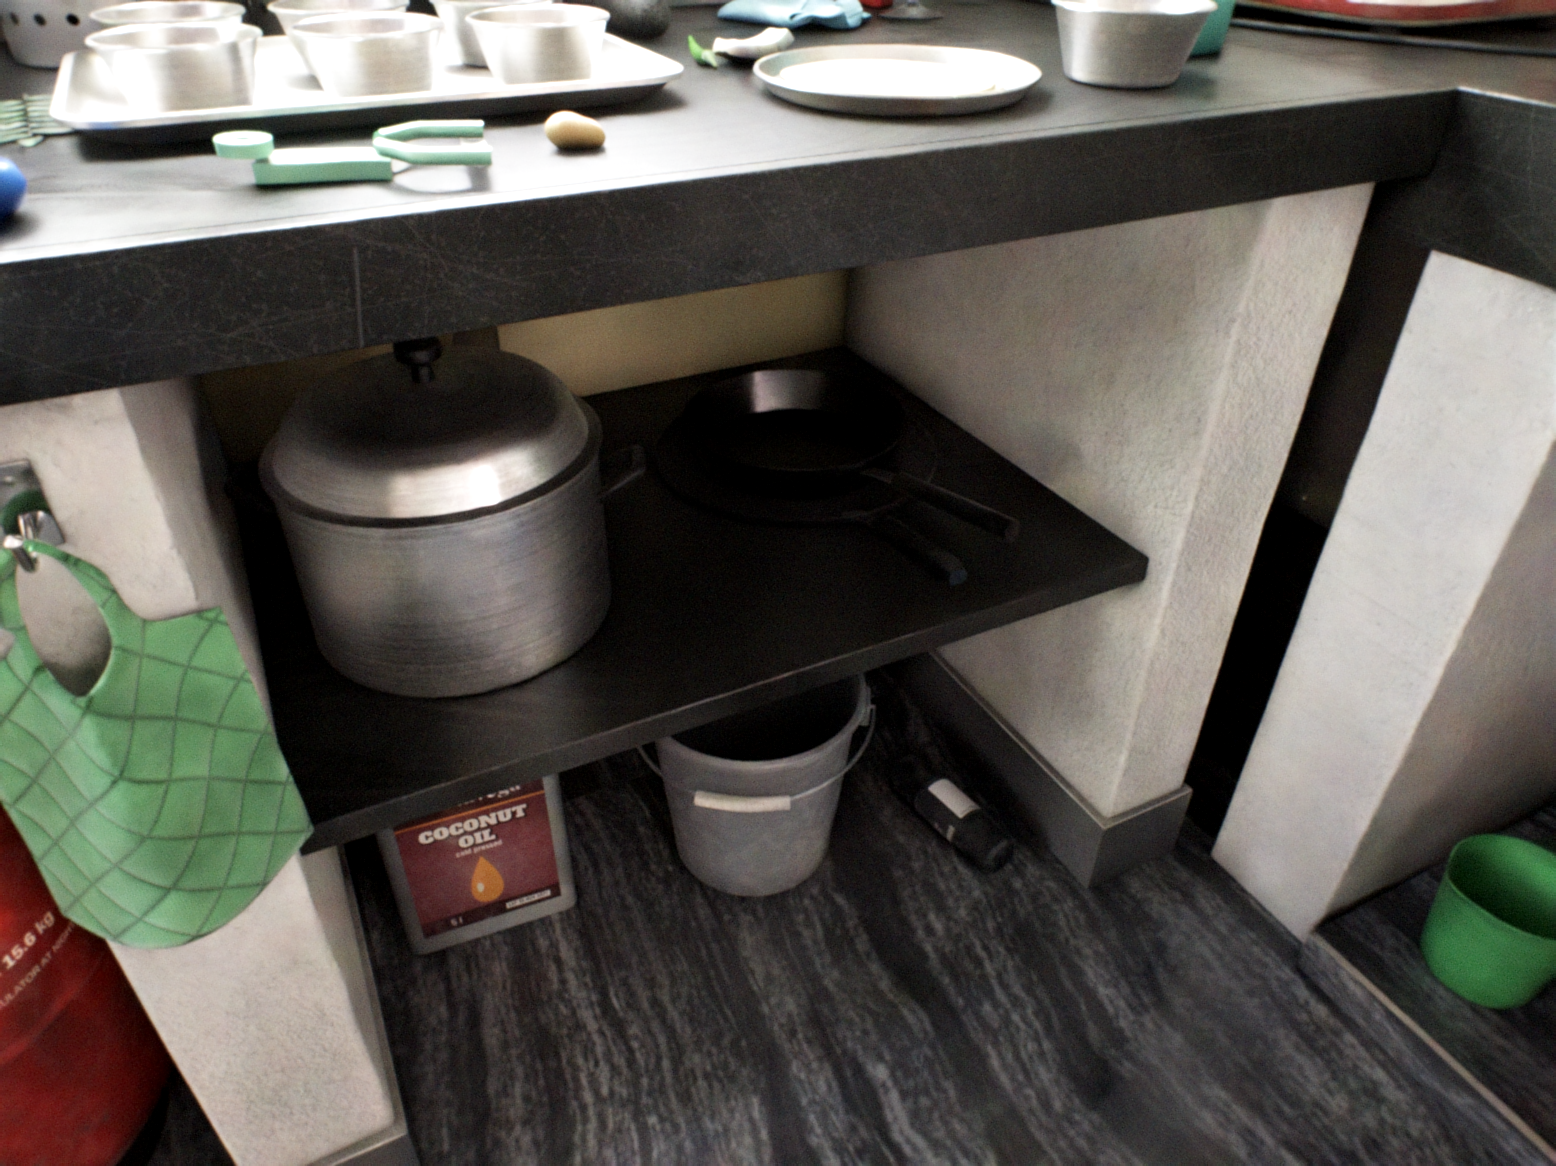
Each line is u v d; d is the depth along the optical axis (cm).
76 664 54.6
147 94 58.4
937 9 106.8
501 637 79.0
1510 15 93.7
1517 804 120.6
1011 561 97.1
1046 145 61.5
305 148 57.3
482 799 102.6
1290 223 78.7
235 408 108.2
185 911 59.0
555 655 83.2
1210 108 68.0
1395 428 89.0
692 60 81.1
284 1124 80.0
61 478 49.7
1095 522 102.8
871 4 107.0
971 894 118.1
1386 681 96.1
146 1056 86.0
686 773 107.0
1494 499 83.1
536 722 78.9
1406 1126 97.1
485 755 76.0
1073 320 98.5
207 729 58.5
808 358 134.7
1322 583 99.5
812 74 70.8
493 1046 102.8
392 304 49.5
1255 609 162.5
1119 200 66.1
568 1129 96.2
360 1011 83.4
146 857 56.0
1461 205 76.8
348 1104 82.3
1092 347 97.2
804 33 92.8
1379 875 111.7
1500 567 85.5
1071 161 62.9
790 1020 105.3
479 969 109.7
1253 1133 96.4
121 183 51.3
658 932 113.6
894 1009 106.4
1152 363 91.1
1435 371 84.6
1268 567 171.9
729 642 86.9
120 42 61.1
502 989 107.8
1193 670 106.0
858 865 121.3
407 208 48.2
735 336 130.4
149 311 45.1
